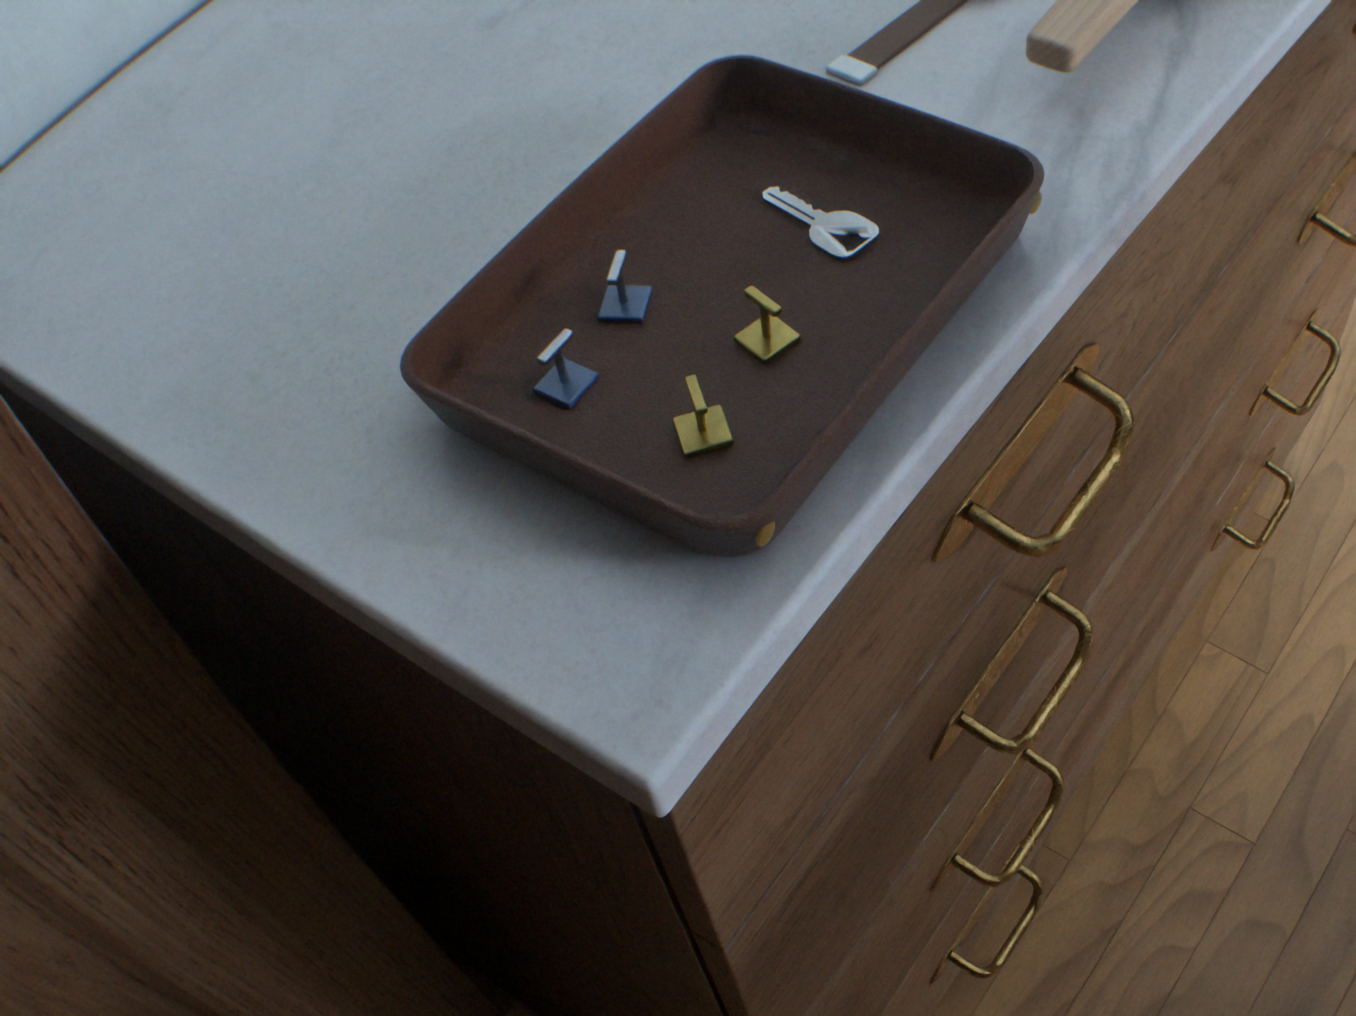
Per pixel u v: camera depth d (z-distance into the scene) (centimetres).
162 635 51.6
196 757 56.9
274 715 79.6
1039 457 63.9
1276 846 133.3
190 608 69.4
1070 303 52.1
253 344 48.4
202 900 61.6
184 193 52.5
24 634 44.6
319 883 70.3
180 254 50.8
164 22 58.7
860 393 43.6
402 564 44.0
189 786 57.3
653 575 44.0
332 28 57.7
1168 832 133.7
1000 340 48.7
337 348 48.3
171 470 45.7
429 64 56.1
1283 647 143.4
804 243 50.1
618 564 44.1
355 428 46.5
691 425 45.8
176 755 55.6
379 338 48.5
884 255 49.9
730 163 52.2
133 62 57.3
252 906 65.6
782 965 67.9
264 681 72.5
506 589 43.6
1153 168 53.2
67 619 46.4
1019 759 93.4
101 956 57.8
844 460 46.1
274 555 44.6
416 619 43.1
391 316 49.0
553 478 44.8
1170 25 57.8
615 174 49.4
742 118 53.1
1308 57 70.1
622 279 47.3
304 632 56.8
